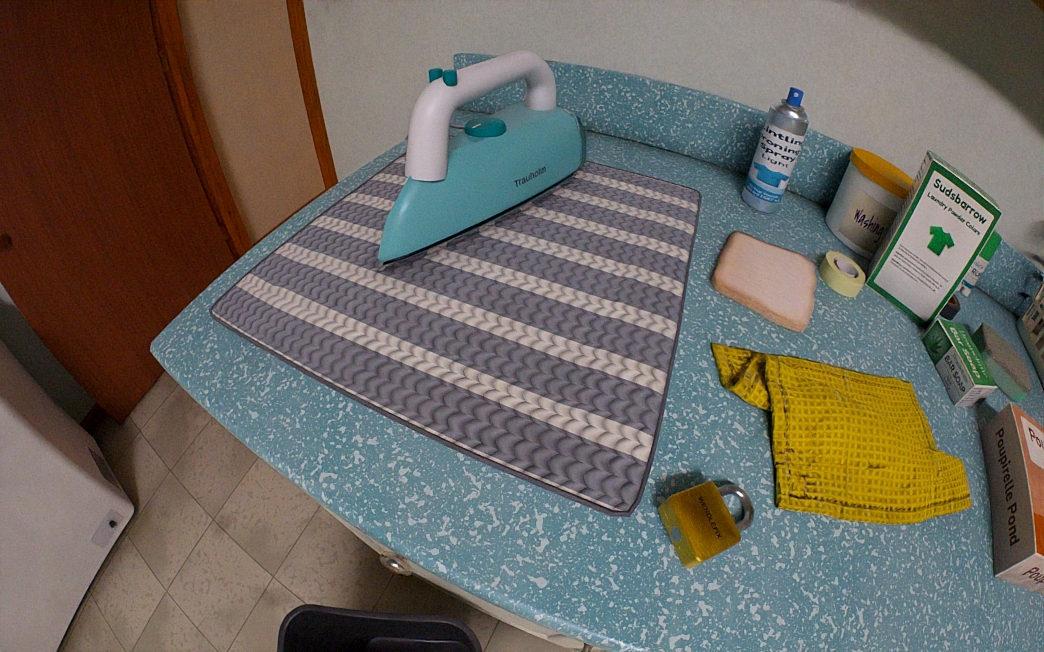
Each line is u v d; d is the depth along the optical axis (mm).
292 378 264
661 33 462
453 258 353
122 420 1105
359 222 393
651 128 541
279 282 329
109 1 540
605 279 339
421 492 216
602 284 334
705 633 162
